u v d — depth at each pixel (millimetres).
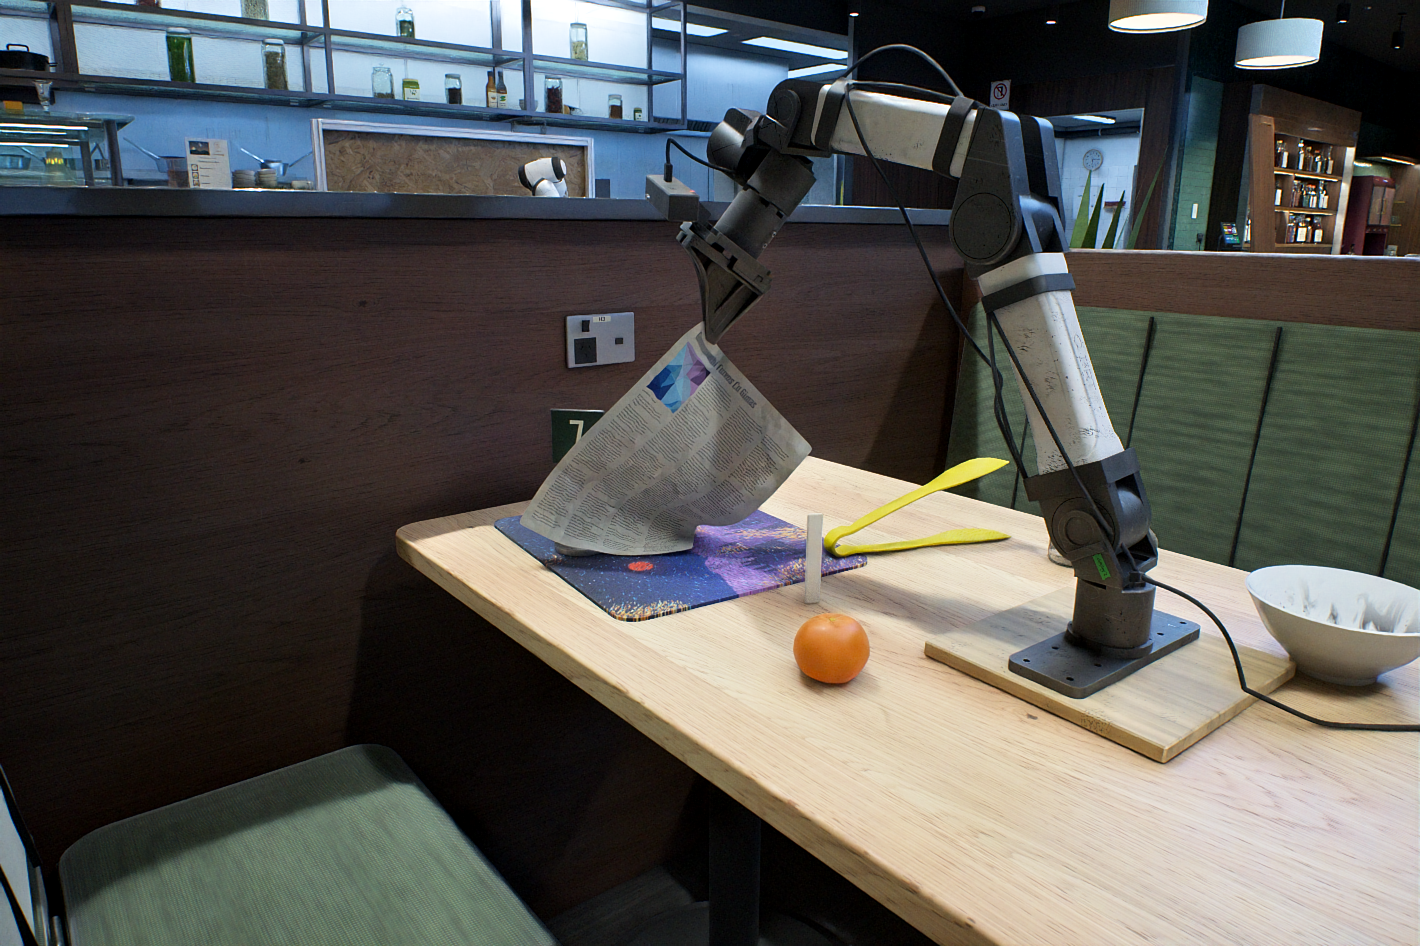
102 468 986
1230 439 1438
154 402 1005
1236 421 1431
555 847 1487
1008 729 691
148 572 1034
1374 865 537
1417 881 522
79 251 934
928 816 587
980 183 753
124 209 932
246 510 1088
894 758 653
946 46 8191
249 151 6952
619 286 1356
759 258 1515
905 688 754
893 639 846
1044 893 517
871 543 1108
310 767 1126
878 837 567
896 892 537
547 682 1413
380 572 1209
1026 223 745
